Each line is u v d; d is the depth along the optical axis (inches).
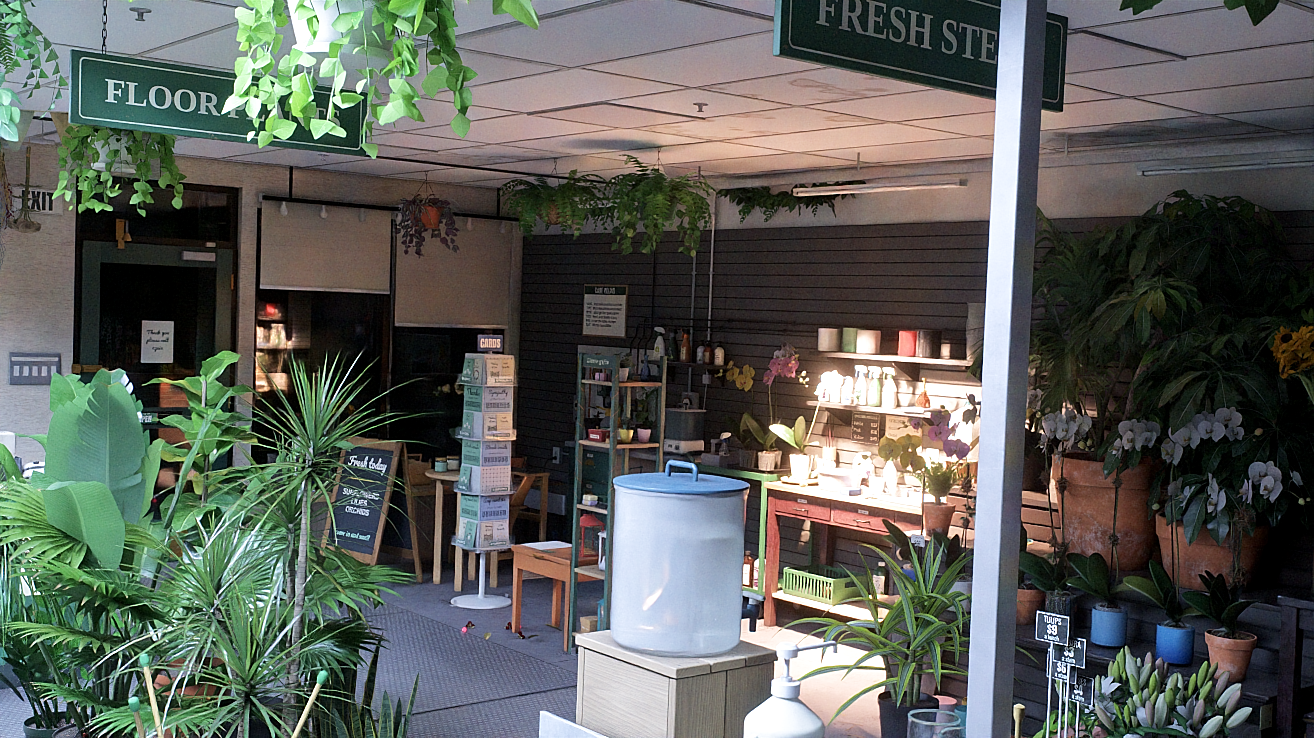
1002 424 83.10
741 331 364.88
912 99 230.42
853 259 334.88
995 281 83.52
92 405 185.28
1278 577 230.37
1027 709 246.30
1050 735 212.97
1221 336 215.41
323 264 399.41
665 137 292.28
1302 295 231.88
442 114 270.48
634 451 367.71
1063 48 111.61
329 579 166.26
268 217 388.42
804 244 347.43
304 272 395.89
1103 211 283.98
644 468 381.46
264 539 184.88
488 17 178.09
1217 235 242.67
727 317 369.04
